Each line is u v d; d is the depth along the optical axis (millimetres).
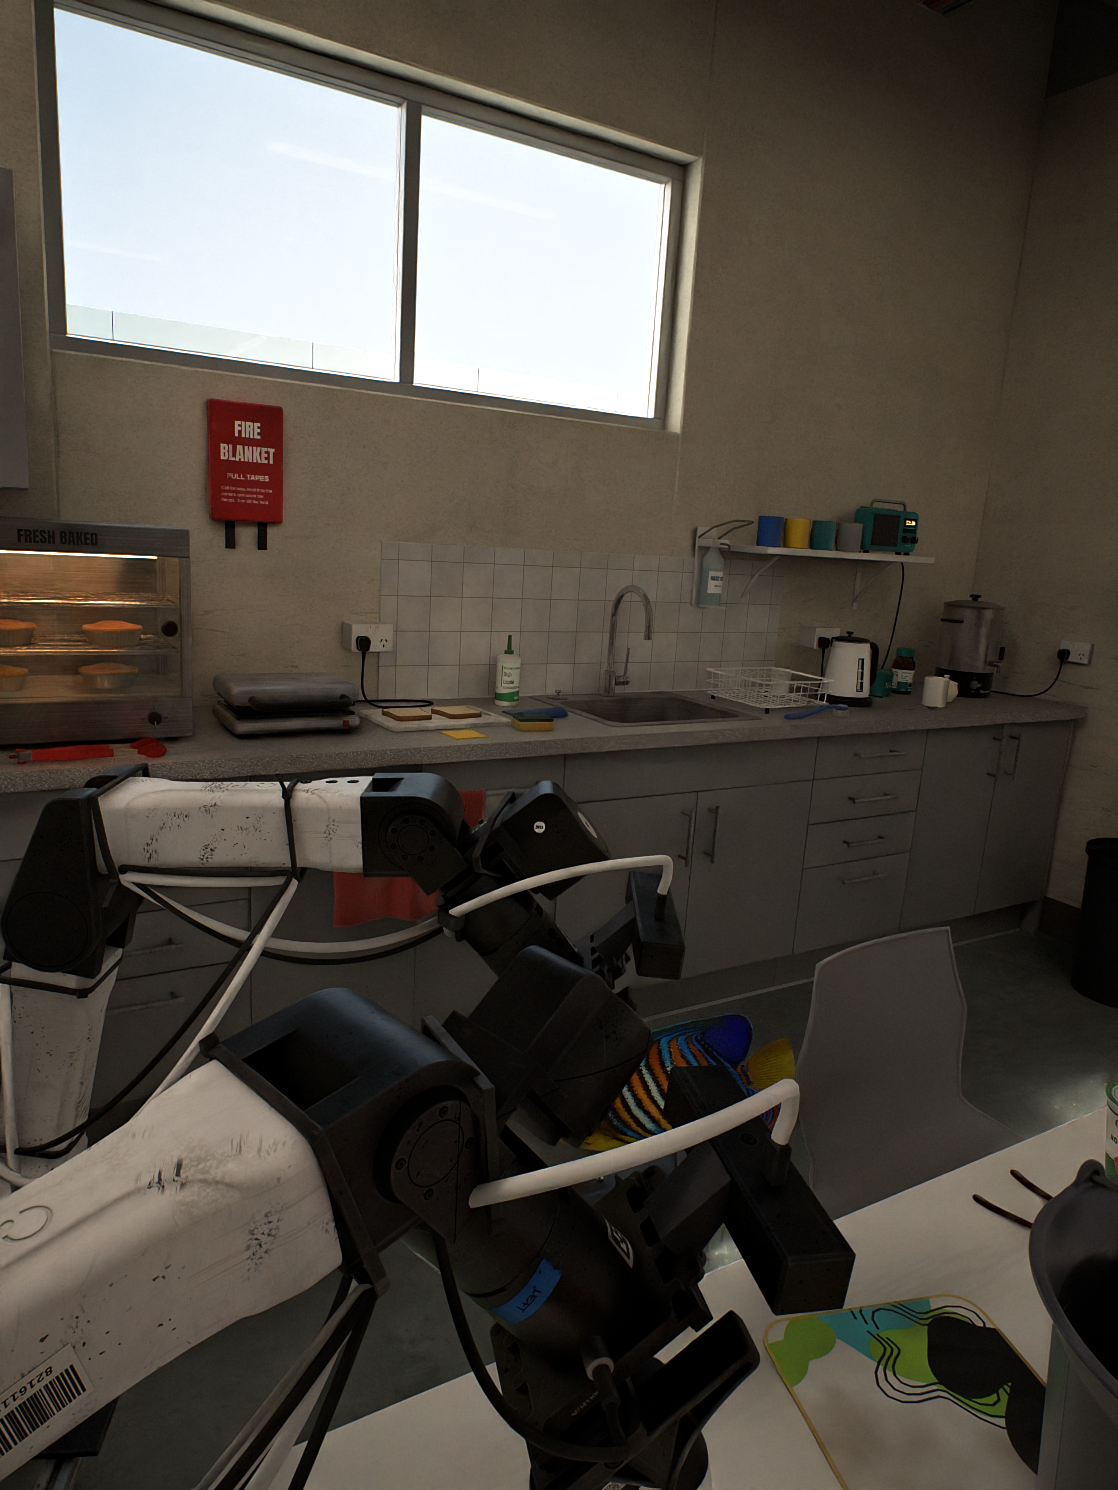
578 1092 387
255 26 2359
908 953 1634
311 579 2657
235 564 2549
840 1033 1545
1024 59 3571
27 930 659
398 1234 323
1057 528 3713
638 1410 385
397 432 2691
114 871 655
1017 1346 875
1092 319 3555
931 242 3530
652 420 3201
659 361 3167
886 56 3256
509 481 2892
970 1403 810
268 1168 285
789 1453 758
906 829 3281
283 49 2433
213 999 2183
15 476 2004
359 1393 1629
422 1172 316
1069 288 3621
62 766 1906
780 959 3198
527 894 705
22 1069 703
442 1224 327
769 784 2918
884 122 3309
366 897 2196
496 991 400
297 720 2276
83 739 2064
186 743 2158
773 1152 394
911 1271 959
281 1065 334
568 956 707
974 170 3562
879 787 3167
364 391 2625
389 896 2241
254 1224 286
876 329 3486
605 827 2637
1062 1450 623
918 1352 859
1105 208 3493
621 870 2697
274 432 2488
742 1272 943
